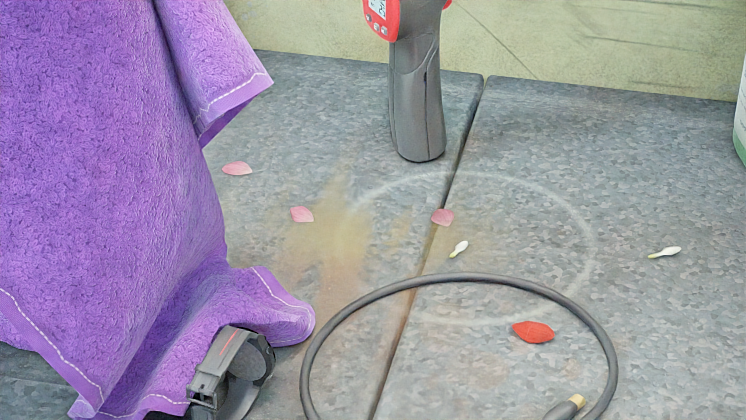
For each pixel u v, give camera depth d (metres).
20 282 0.582
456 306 0.732
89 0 0.552
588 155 0.854
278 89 0.922
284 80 0.933
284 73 0.941
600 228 0.790
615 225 0.792
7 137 0.563
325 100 0.910
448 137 0.872
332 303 0.734
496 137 0.872
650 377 0.685
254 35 0.972
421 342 0.707
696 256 0.768
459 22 0.929
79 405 0.640
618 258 0.766
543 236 0.784
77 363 0.597
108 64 0.564
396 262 0.764
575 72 0.931
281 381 0.683
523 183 0.829
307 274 0.755
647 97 0.913
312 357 0.691
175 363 0.642
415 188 0.824
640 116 0.893
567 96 0.914
